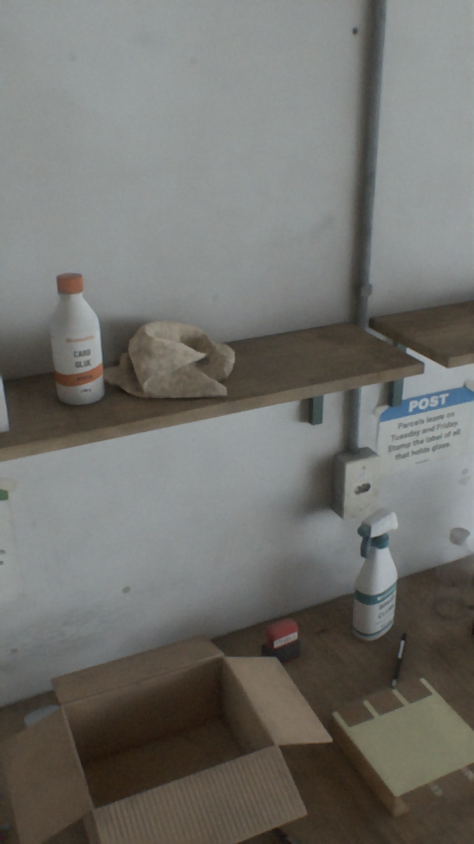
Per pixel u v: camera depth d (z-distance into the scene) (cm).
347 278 126.7
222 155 110.0
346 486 138.3
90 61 98.1
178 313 116.5
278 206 116.6
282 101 110.6
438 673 135.8
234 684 118.0
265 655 136.7
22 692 131.1
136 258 110.4
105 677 118.7
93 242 107.0
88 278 108.6
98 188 104.5
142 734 121.0
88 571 127.4
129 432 97.2
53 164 100.9
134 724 119.5
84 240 106.4
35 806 100.6
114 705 116.5
